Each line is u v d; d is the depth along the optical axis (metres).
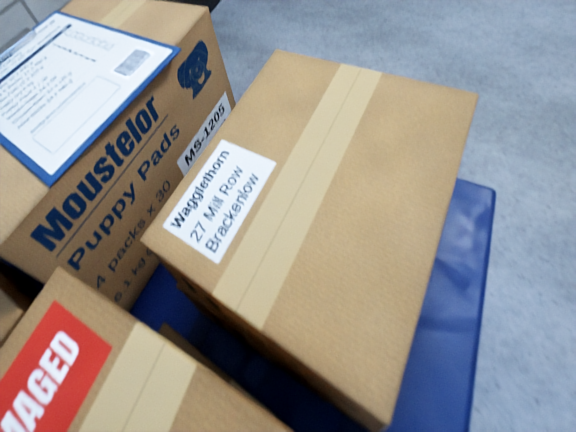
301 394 0.434
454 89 0.391
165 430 0.203
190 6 0.557
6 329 0.398
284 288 0.304
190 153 0.592
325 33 1.083
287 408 0.429
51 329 0.258
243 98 0.468
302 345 0.274
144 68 0.470
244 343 0.485
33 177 0.397
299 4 1.220
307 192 0.356
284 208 0.352
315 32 1.098
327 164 0.371
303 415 0.421
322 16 1.142
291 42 1.097
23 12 0.771
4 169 0.419
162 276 0.577
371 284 0.289
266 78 0.482
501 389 0.488
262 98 0.459
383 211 0.324
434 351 0.428
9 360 0.251
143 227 0.532
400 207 0.323
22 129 0.453
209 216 0.367
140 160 0.493
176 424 0.203
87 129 0.419
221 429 0.197
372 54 0.972
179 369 0.221
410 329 0.263
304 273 0.307
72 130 0.425
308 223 0.335
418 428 0.389
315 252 0.316
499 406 0.478
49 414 0.223
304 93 0.445
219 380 0.214
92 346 0.243
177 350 0.230
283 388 0.442
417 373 0.419
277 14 1.215
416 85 0.408
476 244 0.490
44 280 0.405
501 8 0.959
